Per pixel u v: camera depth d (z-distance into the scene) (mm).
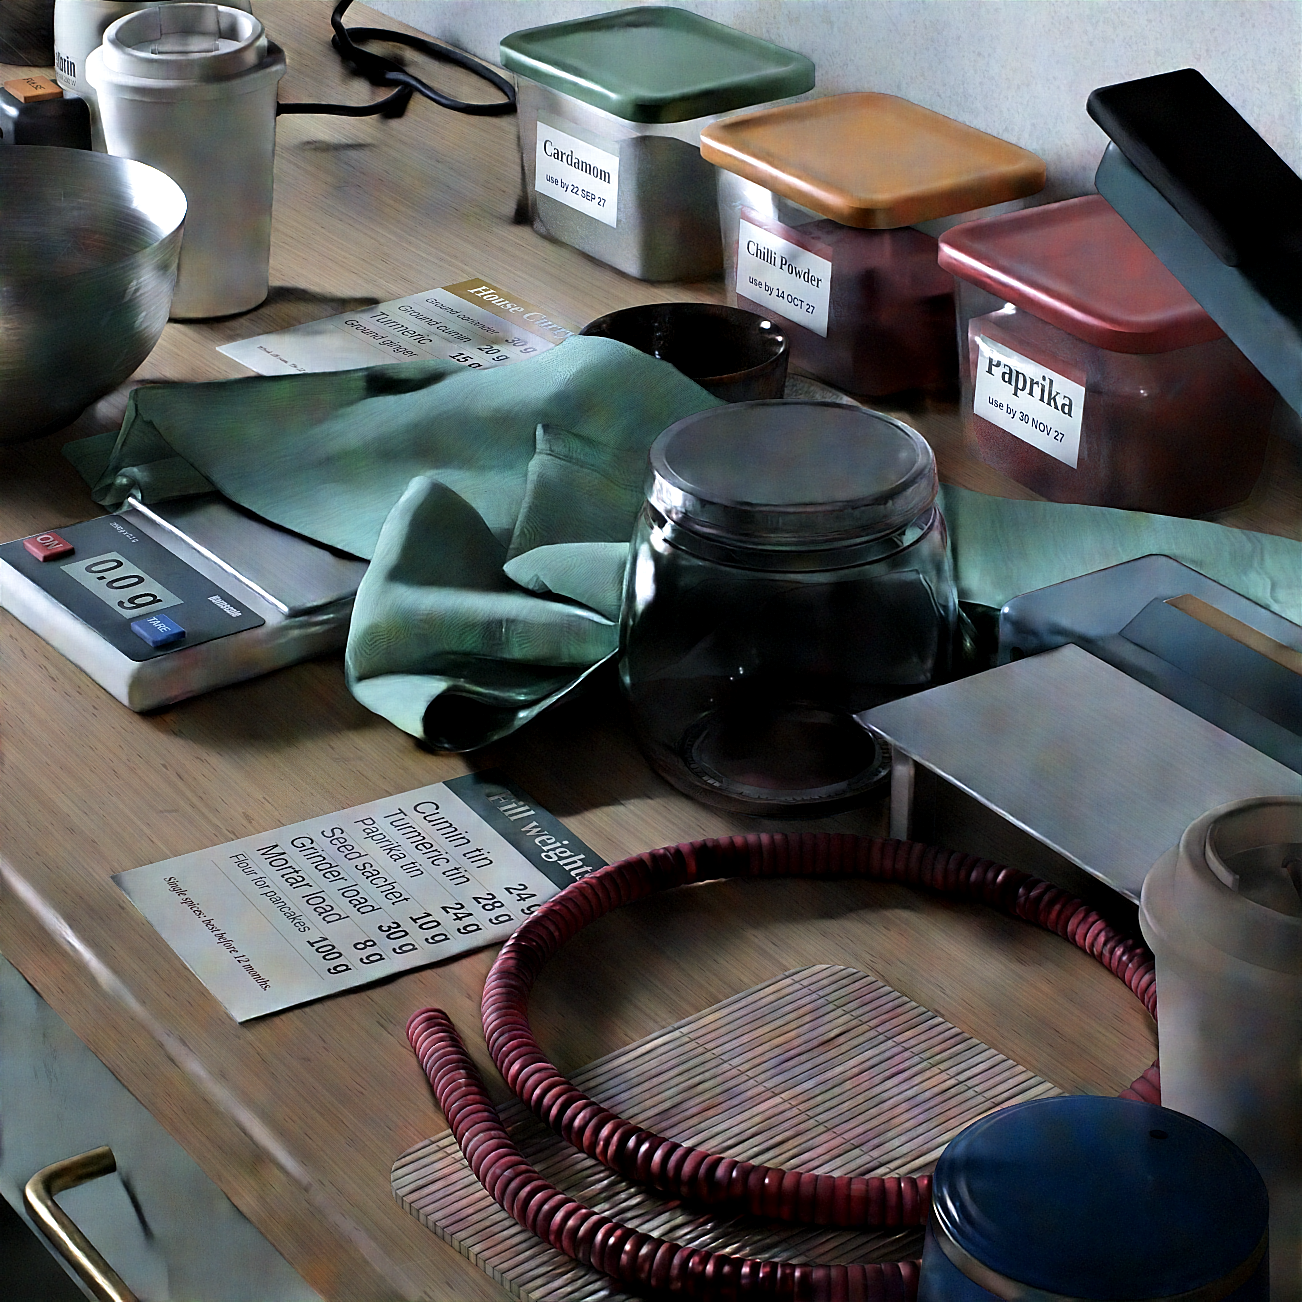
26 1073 1237
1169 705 1131
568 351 1387
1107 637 1176
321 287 1638
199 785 1195
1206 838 878
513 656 1234
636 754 1214
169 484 1341
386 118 1874
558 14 1898
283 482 1343
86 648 1251
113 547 1319
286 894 1126
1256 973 849
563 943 1090
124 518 1344
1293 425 1469
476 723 1221
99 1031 1098
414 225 1717
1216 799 1074
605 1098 1012
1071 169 1552
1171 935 865
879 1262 940
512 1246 947
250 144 1564
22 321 1395
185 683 1240
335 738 1226
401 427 1371
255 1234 1080
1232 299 1089
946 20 1602
